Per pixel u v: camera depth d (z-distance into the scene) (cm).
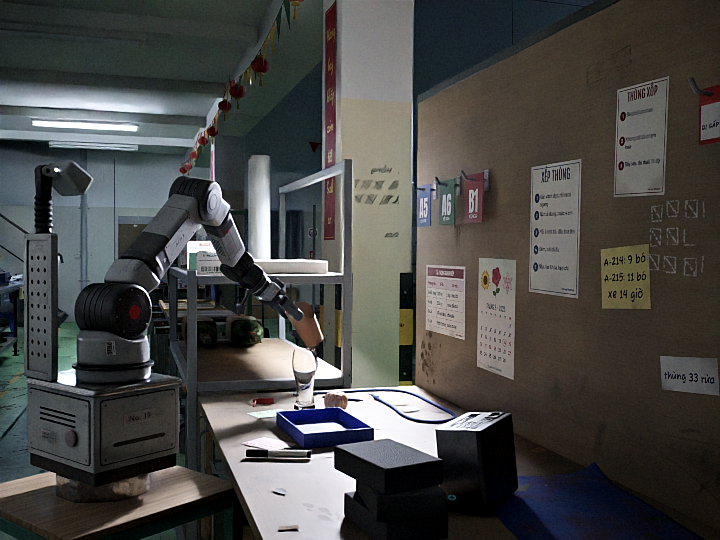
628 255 145.4
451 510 130.5
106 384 150.7
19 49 649.3
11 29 531.8
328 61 410.6
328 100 410.6
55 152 1296.4
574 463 160.9
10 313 950.0
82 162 1297.8
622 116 147.2
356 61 389.7
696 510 128.0
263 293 210.1
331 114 404.4
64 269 1305.3
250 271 210.0
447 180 219.2
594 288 156.2
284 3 442.3
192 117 966.8
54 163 161.0
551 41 172.2
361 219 392.7
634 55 143.8
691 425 129.2
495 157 198.7
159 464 157.2
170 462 159.4
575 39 162.9
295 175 1420.0
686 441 130.3
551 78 172.2
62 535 134.5
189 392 244.6
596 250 155.5
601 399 153.9
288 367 280.0
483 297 205.3
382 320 397.5
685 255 130.6
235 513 163.0
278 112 1407.6
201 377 256.7
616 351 149.1
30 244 158.1
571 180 164.3
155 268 162.8
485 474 127.5
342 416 196.7
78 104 895.0
